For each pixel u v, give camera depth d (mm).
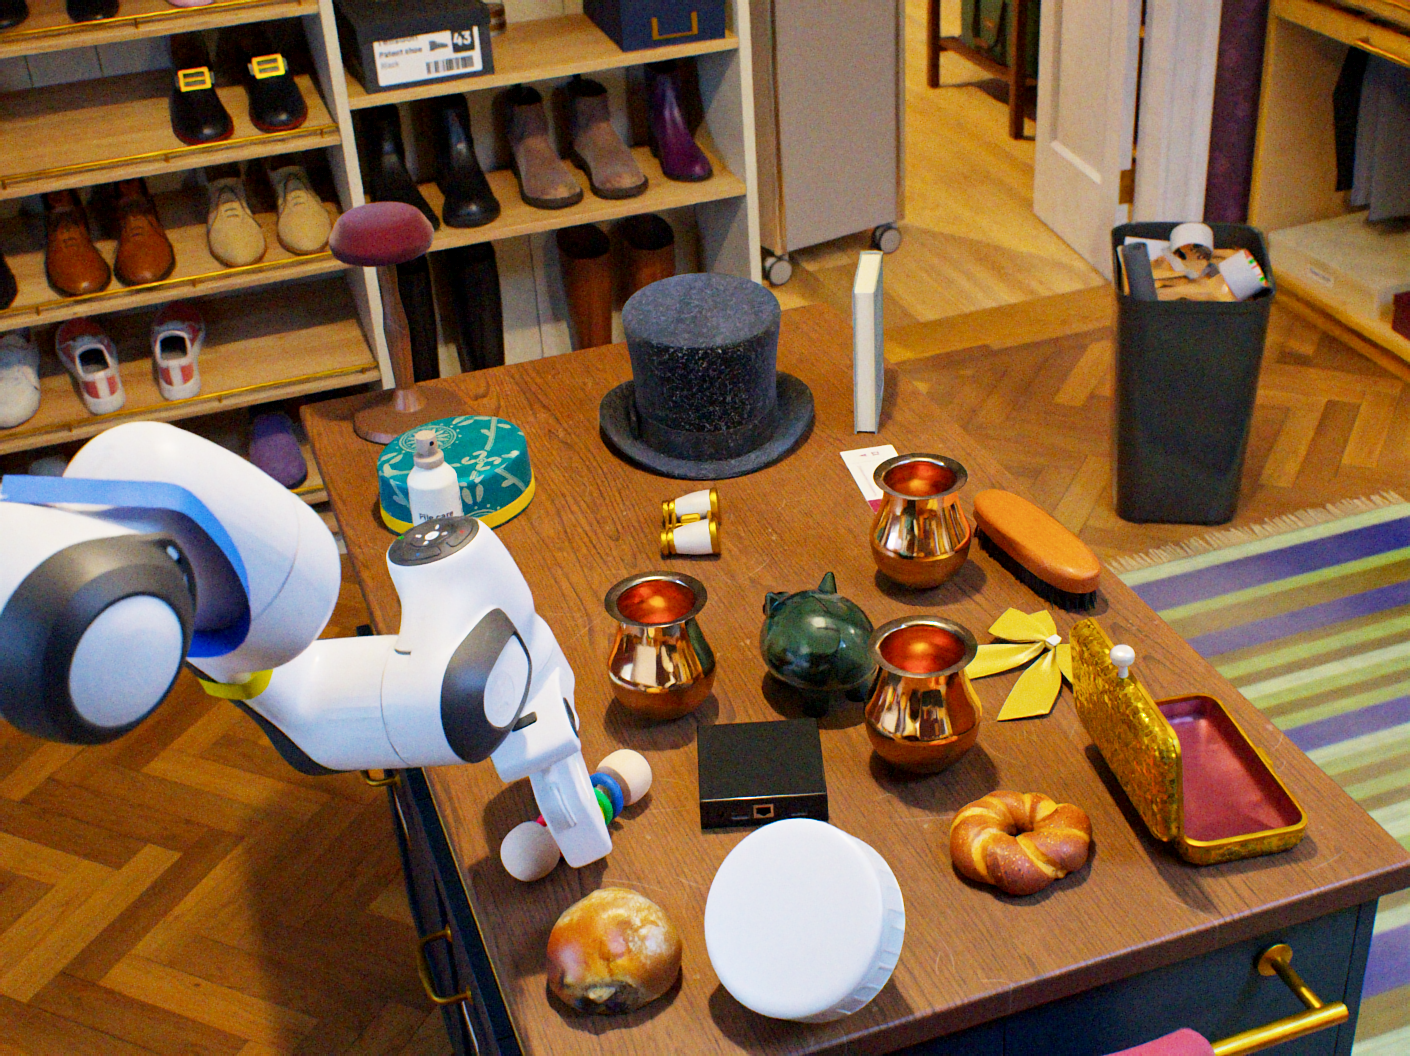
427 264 3653
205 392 3425
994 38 5636
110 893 2816
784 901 1285
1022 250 4791
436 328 3696
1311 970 1464
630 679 1579
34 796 3036
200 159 3173
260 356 3505
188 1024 2567
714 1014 1318
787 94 4441
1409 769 2880
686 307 2045
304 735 1269
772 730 1556
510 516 1942
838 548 1860
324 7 3107
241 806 2981
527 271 3835
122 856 2890
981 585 1785
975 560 1825
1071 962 1342
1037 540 1760
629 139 3771
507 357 3915
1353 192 4166
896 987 1331
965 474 1738
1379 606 3273
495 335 3719
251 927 2732
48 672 860
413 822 2269
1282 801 1461
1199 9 4086
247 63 3293
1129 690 1405
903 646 1538
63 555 882
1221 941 1379
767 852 1306
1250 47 4205
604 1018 1321
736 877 1311
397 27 3171
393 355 2110
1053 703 1614
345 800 2978
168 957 2686
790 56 4399
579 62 3309
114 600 875
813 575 1818
